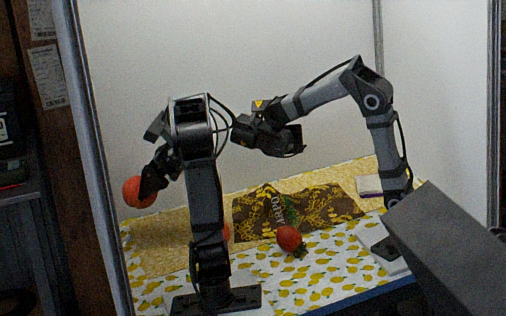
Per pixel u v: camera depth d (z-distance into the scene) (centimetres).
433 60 187.7
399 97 210.2
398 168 167.0
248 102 198.7
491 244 83.9
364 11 209.5
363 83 160.0
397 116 167.8
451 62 179.6
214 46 189.6
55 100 223.2
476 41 167.6
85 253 241.0
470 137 178.1
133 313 132.6
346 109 215.3
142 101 183.8
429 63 190.0
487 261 82.0
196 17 185.1
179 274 166.4
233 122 164.2
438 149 194.4
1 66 224.3
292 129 181.8
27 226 196.8
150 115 185.8
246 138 172.0
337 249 174.8
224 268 152.5
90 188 152.5
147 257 172.9
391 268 164.5
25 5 212.2
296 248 171.3
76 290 242.8
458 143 184.1
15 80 227.3
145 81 182.8
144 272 167.3
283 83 202.5
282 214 189.8
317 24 203.0
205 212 147.1
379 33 212.3
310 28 202.2
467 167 182.2
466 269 82.2
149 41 180.7
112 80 178.6
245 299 152.8
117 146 183.6
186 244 178.0
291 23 198.9
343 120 215.8
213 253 148.5
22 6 211.8
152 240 180.0
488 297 77.7
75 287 242.4
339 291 159.1
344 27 207.6
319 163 215.5
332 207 190.2
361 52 212.7
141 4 177.3
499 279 79.1
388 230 95.6
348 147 219.2
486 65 165.7
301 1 198.7
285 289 160.2
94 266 243.7
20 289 239.0
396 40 205.0
